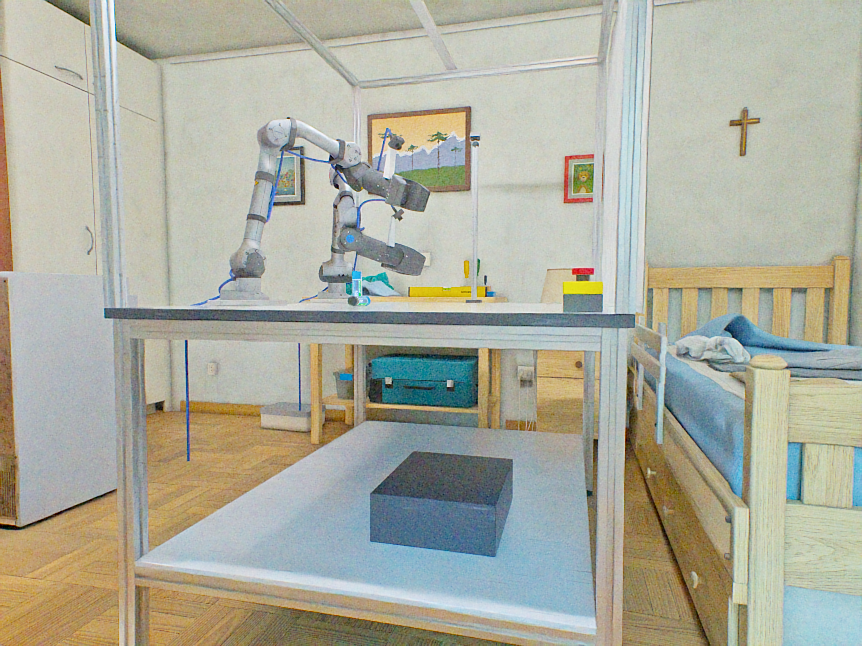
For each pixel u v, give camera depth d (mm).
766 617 994
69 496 2001
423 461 1459
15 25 2684
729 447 1105
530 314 911
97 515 1970
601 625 922
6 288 1802
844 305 2637
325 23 3080
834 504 975
